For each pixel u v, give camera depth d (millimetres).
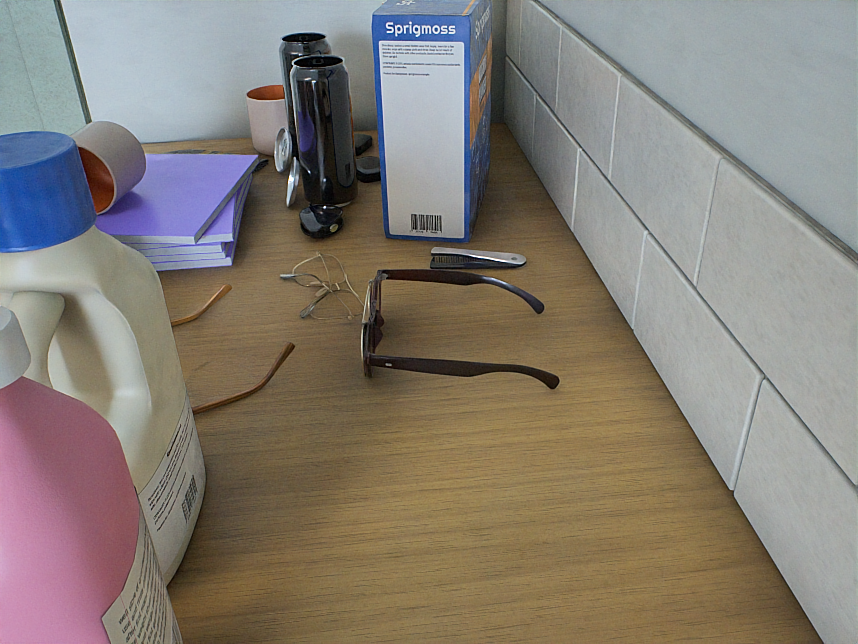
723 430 519
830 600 410
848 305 374
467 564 475
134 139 840
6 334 252
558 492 525
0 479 256
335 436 580
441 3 771
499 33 1142
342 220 891
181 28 1092
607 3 709
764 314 454
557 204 906
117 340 410
